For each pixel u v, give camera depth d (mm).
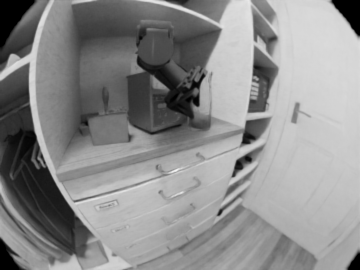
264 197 933
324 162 470
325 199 442
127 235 383
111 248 364
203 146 417
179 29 493
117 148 294
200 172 466
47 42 91
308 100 514
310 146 563
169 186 400
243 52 408
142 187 339
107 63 545
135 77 347
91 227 280
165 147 318
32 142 331
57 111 225
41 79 119
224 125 504
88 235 639
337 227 262
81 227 678
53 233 269
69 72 304
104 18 271
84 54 439
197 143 378
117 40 508
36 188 265
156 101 344
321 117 458
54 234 273
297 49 436
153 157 309
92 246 559
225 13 377
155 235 486
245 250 697
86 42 408
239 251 699
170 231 542
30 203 197
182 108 309
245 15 310
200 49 598
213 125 493
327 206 412
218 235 859
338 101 312
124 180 297
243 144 741
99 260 478
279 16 393
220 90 576
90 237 630
